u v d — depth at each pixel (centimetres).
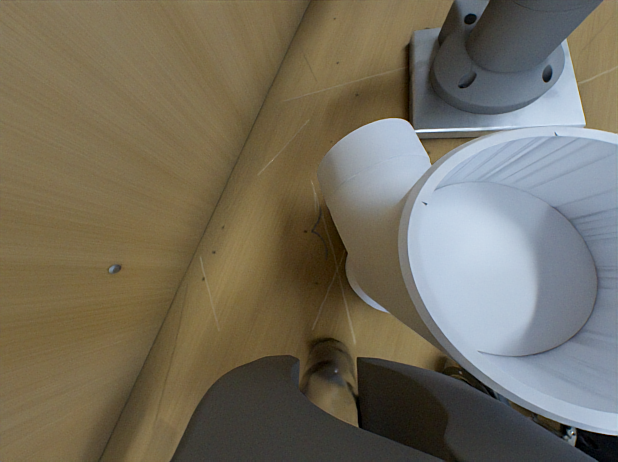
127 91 11.1
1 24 7.2
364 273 8.4
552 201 5.2
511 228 5.3
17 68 7.7
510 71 15.0
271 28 20.6
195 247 20.1
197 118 15.8
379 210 8.4
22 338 10.3
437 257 5.5
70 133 9.6
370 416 7.3
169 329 19.1
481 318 5.0
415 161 9.2
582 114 15.4
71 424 14.0
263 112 23.2
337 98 21.7
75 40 8.9
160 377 18.1
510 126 16.2
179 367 18.0
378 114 20.2
